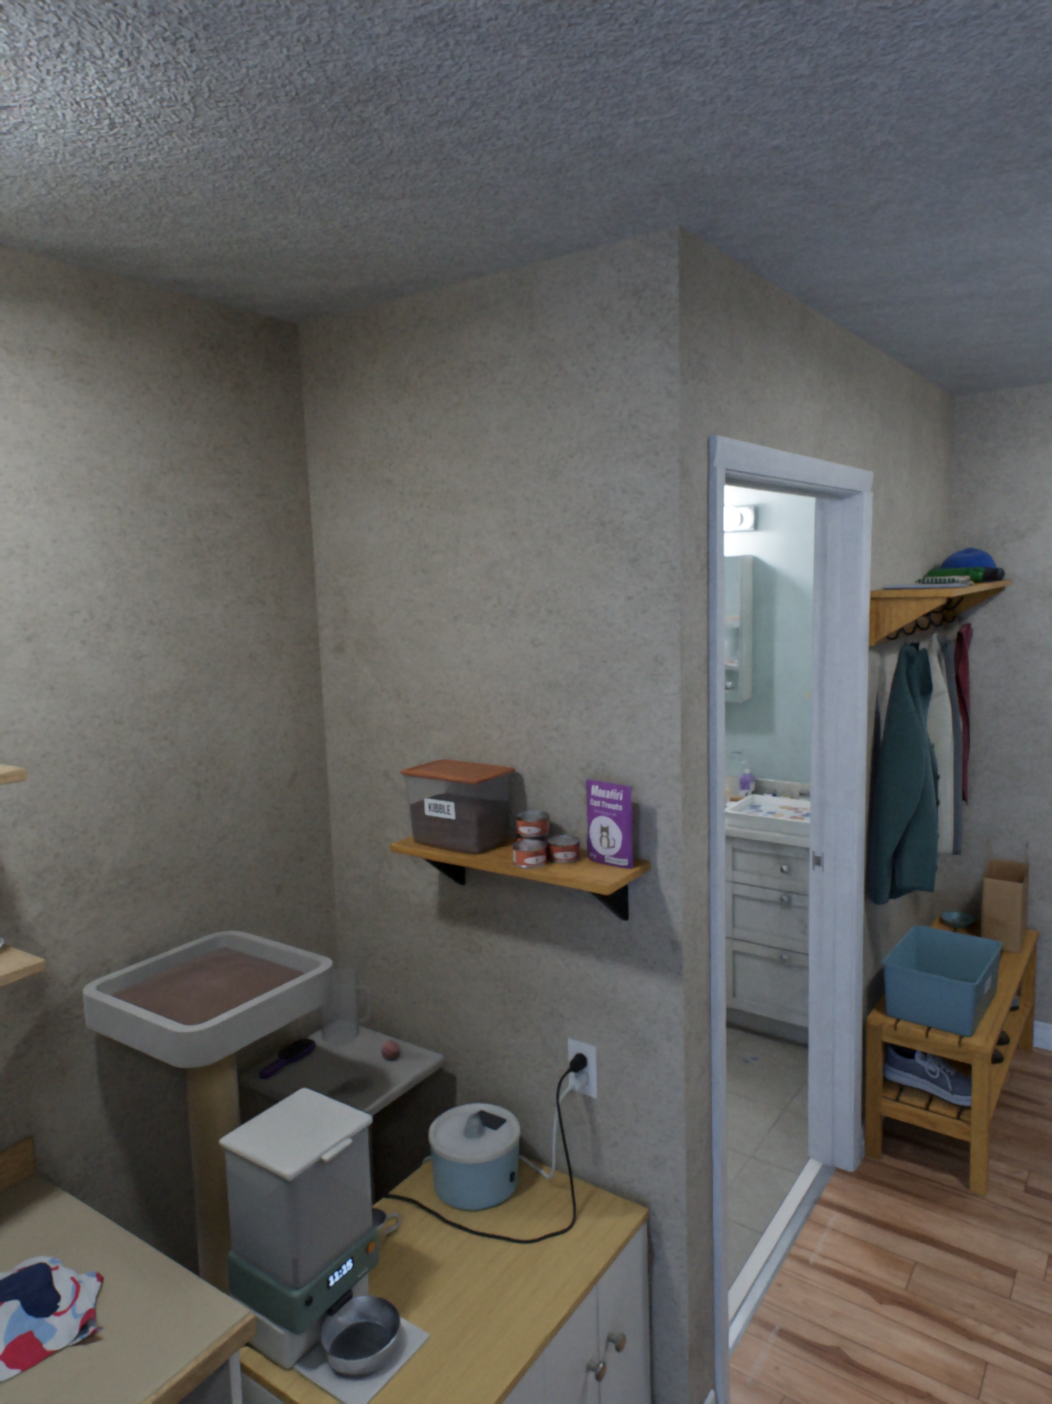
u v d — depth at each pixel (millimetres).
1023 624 3427
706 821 1871
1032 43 1113
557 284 1776
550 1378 1636
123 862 1895
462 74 1123
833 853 2764
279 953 1942
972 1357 2231
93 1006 1749
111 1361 1351
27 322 1689
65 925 1806
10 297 1664
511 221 1585
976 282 2044
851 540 2625
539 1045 2053
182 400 1946
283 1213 1514
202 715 2025
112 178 1387
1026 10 1047
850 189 1506
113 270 1787
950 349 2685
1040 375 3138
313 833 2306
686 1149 1876
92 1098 1875
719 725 1858
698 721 1813
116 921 1891
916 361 2827
